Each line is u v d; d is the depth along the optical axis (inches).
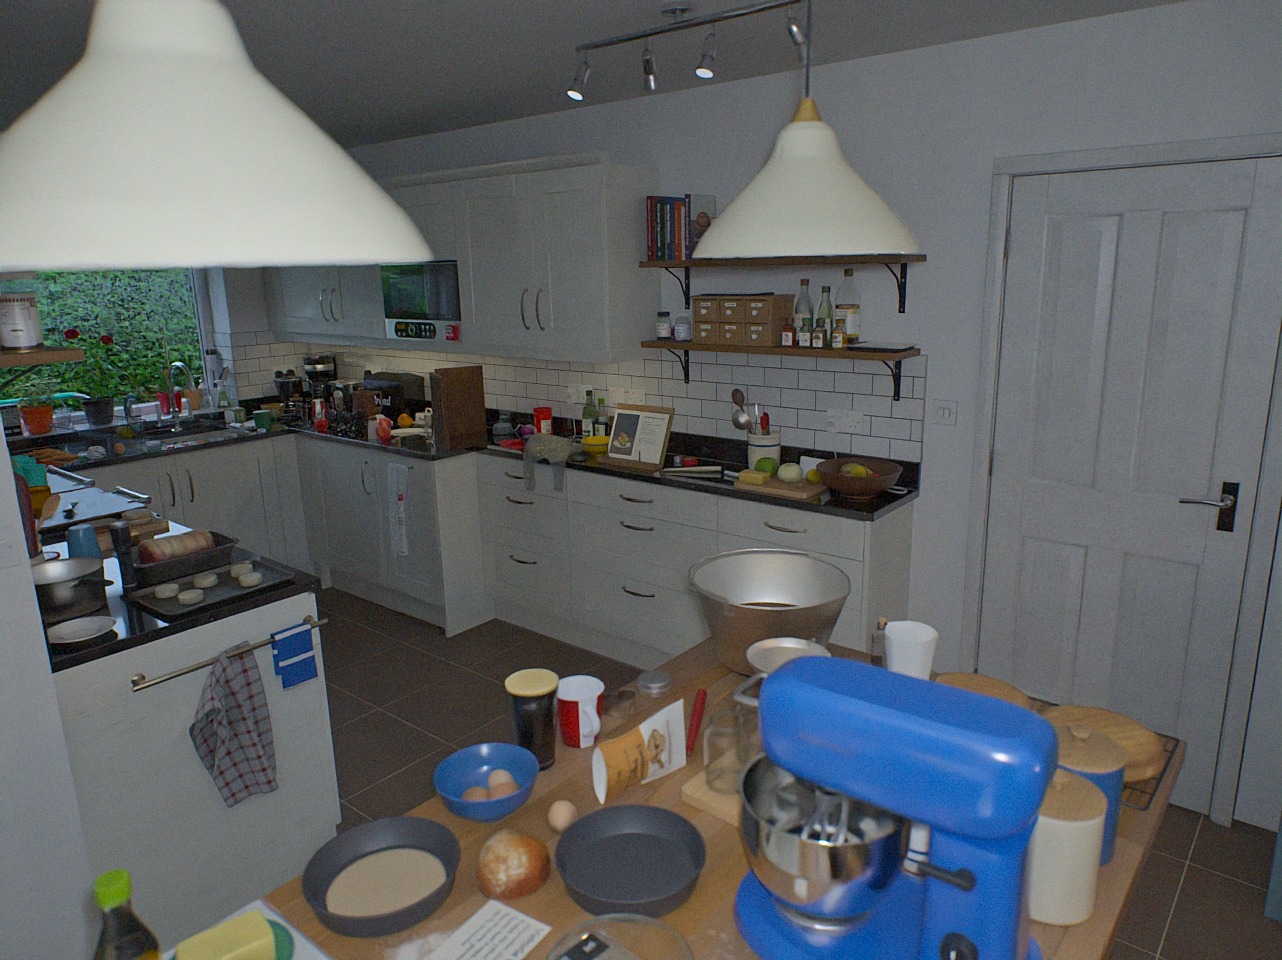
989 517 118.26
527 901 45.47
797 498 122.26
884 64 117.00
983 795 34.41
